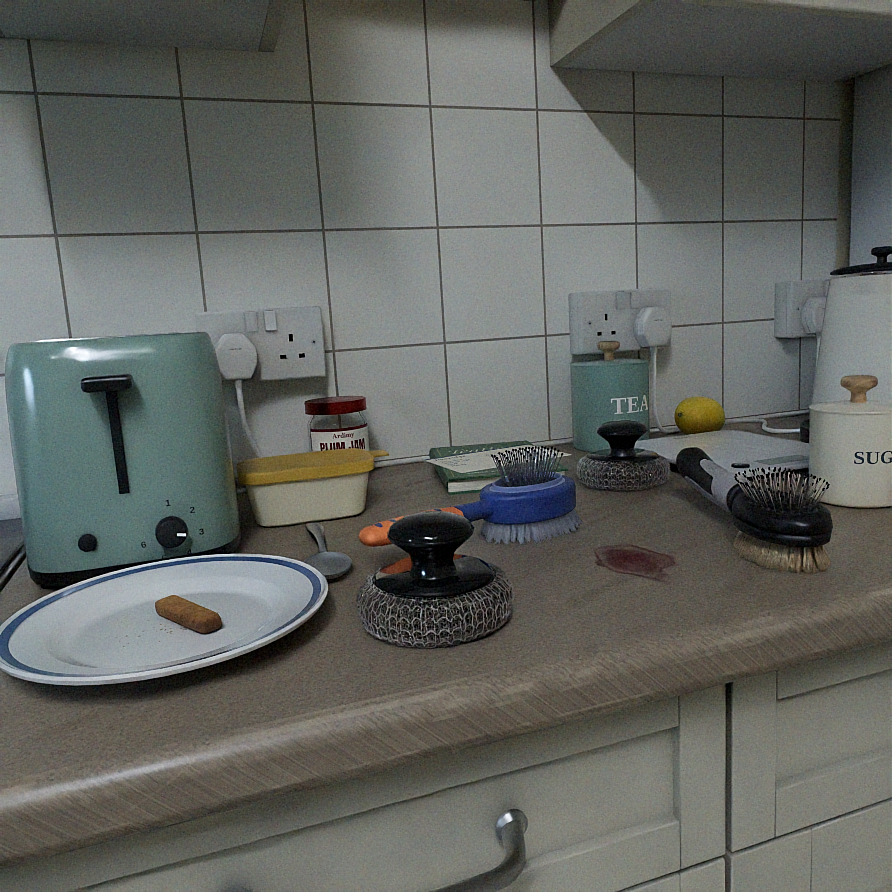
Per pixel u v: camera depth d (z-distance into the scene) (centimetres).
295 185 90.3
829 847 53.8
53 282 83.3
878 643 48.0
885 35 94.3
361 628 46.6
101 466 55.8
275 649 44.3
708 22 86.2
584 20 89.5
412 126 93.9
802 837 52.7
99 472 55.8
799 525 50.6
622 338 103.9
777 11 84.2
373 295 95.2
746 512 54.1
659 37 90.1
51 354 54.6
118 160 83.7
